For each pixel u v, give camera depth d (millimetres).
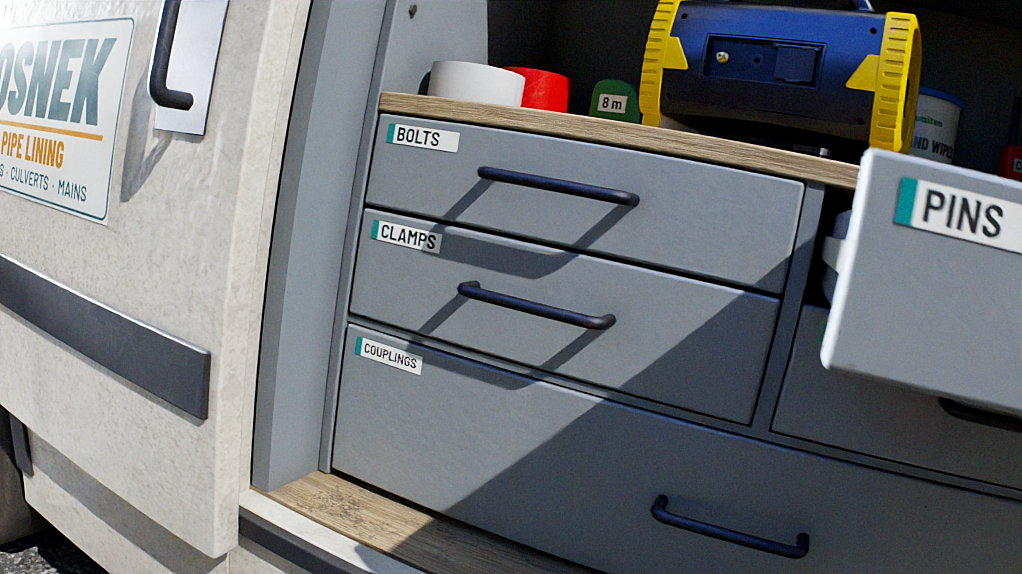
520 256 653
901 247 260
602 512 635
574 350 637
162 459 632
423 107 684
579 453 641
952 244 250
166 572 731
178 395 602
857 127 600
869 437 534
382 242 713
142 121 613
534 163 641
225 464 608
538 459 658
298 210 652
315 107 638
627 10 1041
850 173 530
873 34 586
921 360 258
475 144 664
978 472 494
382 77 703
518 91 754
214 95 569
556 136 652
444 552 652
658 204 598
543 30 1060
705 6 705
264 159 580
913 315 259
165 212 603
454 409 692
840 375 543
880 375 266
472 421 684
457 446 693
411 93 760
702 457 595
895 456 525
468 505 693
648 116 753
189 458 613
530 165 643
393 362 716
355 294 731
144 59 610
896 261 261
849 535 543
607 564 636
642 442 616
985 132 837
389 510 717
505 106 650
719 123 739
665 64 722
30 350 737
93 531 796
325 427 761
